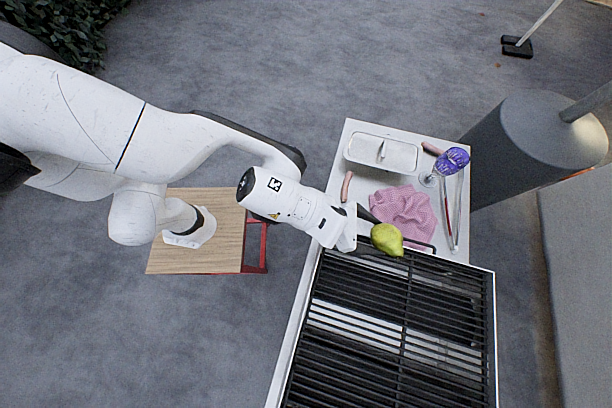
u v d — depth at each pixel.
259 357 1.250
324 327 0.633
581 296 1.126
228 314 1.330
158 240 0.840
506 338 1.284
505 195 1.072
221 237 0.845
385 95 1.992
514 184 0.972
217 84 2.043
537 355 1.253
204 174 1.688
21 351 1.256
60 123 0.204
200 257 0.817
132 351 1.258
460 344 0.466
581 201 1.241
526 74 2.100
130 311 1.334
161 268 0.802
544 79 2.076
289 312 1.330
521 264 1.441
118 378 1.211
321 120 1.889
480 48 2.237
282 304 1.347
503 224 1.543
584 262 1.154
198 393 1.188
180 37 2.292
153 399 1.177
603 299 1.043
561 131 0.827
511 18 2.426
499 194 1.072
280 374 0.630
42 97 0.194
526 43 2.211
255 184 0.321
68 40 1.747
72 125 0.209
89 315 1.325
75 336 1.284
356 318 0.483
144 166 0.258
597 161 0.818
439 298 0.540
